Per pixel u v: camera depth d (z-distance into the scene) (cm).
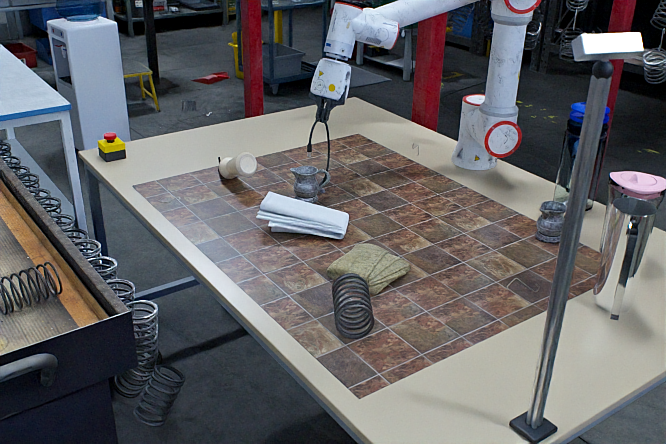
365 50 674.7
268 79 557.3
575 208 105.5
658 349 147.9
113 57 435.9
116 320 149.5
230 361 270.5
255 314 156.2
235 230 190.4
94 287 160.3
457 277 171.5
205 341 281.2
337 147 245.9
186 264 177.7
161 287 275.6
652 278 173.1
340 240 186.7
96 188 242.6
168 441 233.2
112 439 164.5
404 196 211.7
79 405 155.4
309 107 284.4
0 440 146.9
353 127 264.6
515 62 204.3
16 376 140.4
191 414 244.6
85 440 160.0
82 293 164.0
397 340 148.7
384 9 207.0
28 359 130.7
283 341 147.7
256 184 217.1
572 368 141.8
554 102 568.0
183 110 529.9
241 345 279.5
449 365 141.9
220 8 785.8
